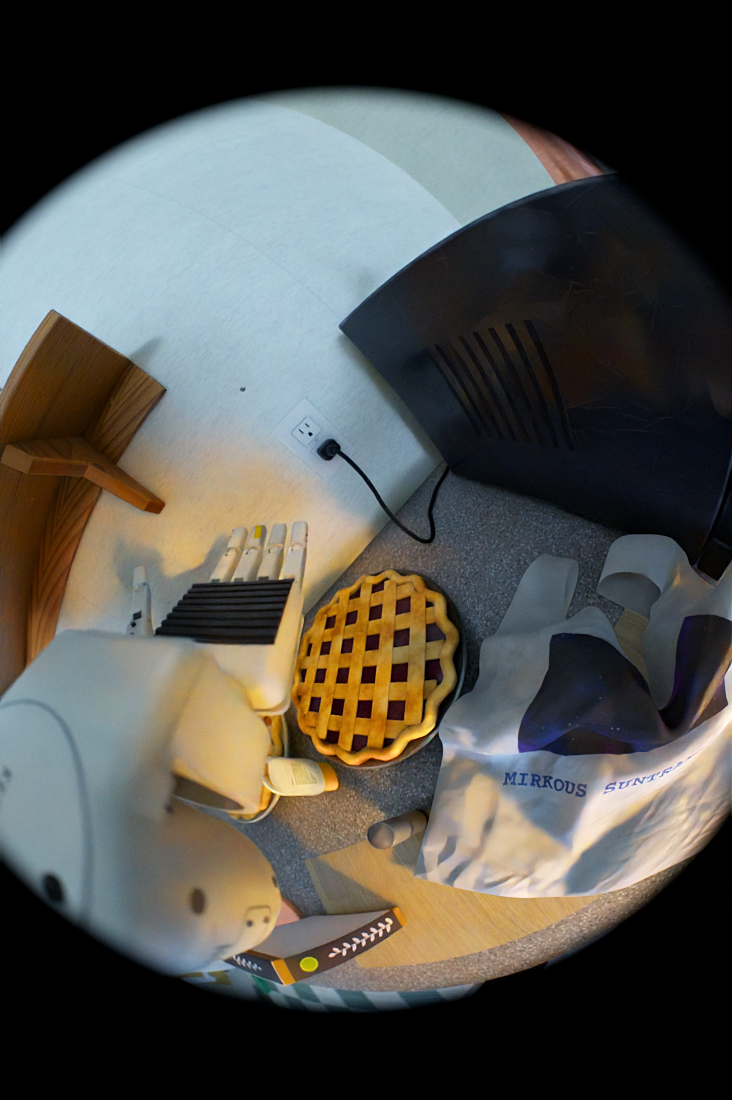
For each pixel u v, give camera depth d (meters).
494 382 0.171
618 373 0.074
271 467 0.354
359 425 0.375
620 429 0.101
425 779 0.182
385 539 0.438
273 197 0.141
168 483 0.306
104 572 0.305
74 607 0.294
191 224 0.130
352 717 0.234
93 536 0.280
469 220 0.208
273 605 0.136
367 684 0.250
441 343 0.173
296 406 0.327
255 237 0.183
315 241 0.214
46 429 0.134
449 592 0.297
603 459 0.134
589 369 0.090
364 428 0.380
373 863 0.136
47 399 0.110
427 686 0.207
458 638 0.215
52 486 0.202
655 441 0.079
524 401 0.162
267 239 0.191
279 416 0.329
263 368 0.292
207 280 0.200
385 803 0.185
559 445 0.167
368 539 0.462
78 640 0.050
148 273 0.155
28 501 0.158
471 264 0.084
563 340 0.089
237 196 0.121
